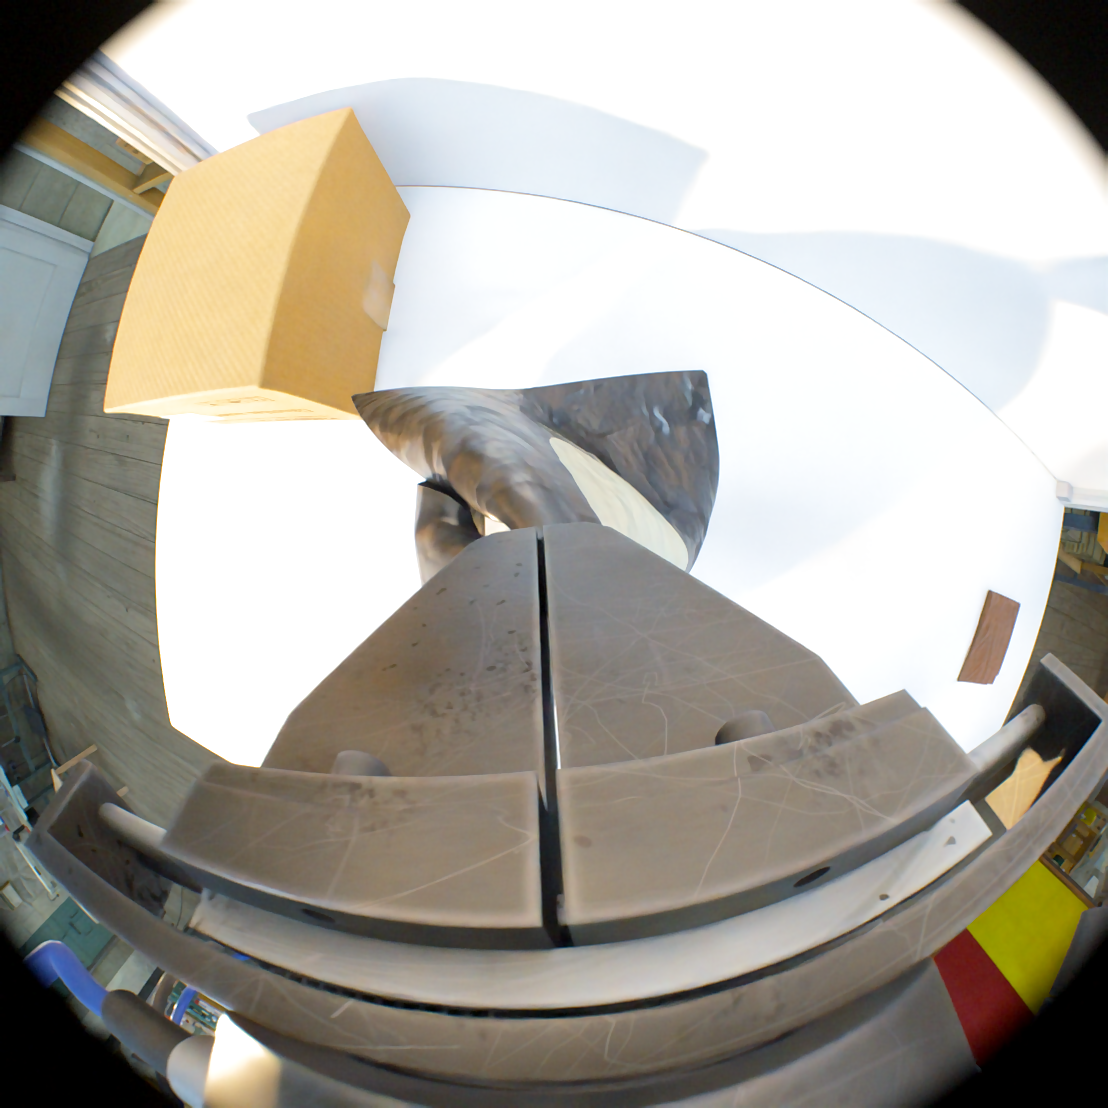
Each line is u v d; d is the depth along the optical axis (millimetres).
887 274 237
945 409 329
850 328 320
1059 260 80
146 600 1199
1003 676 384
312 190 159
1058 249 73
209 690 376
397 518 347
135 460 1114
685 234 309
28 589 1205
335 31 87
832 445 338
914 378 325
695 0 66
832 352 324
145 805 1407
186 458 336
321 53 105
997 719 397
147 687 1263
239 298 168
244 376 175
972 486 342
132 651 1237
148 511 1145
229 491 342
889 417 333
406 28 99
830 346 323
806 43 69
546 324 324
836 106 105
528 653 54
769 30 71
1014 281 135
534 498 112
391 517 347
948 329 252
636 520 201
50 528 1148
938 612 364
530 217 308
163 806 1392
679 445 334
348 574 354
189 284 163
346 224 209
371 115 187
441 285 318
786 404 333
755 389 331
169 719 1284
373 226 245
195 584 356
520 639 57
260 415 274
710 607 59
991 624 364
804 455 340
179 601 360
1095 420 167
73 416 1063
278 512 346
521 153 242
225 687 374
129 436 1098
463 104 183
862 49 54
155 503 1141
